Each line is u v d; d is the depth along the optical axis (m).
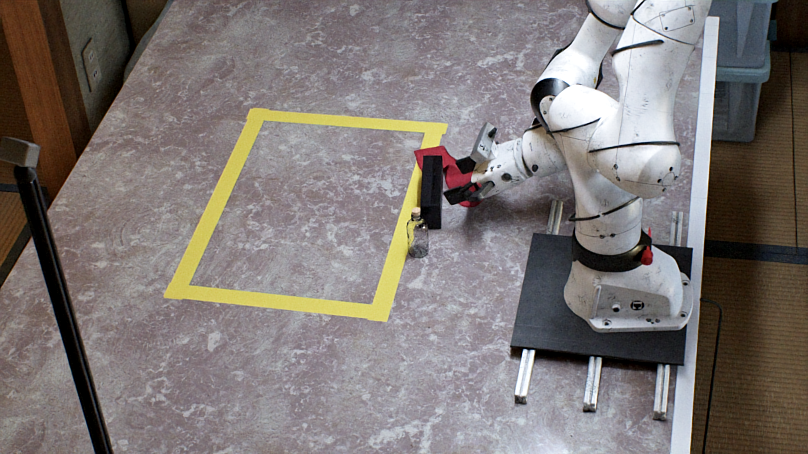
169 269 2.637
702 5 2.147
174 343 2.489
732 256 3.622
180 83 3.099
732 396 3.263
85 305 2.575
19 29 3.572
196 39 3.230
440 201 2.651
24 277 2.642
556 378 2.377
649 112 2.180
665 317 2.421
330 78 3.083
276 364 2.436
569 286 2.462
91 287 2.611
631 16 2.200
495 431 2.296
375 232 2.686
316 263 2.628
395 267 2.608
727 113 4.049
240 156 2.888
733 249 3.642
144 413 2.367
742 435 3.174
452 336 2.465
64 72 3.695
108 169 2.879
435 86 3.039
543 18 3.220
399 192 2.773
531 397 2.348
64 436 2.337
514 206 2.723
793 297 3.498
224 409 2.364
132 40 4.192
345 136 2.921
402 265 2.611
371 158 2.860
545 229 2.667
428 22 3.233
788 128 4.015
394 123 2.946
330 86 3.060
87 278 2.631
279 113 2.994
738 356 3.357
